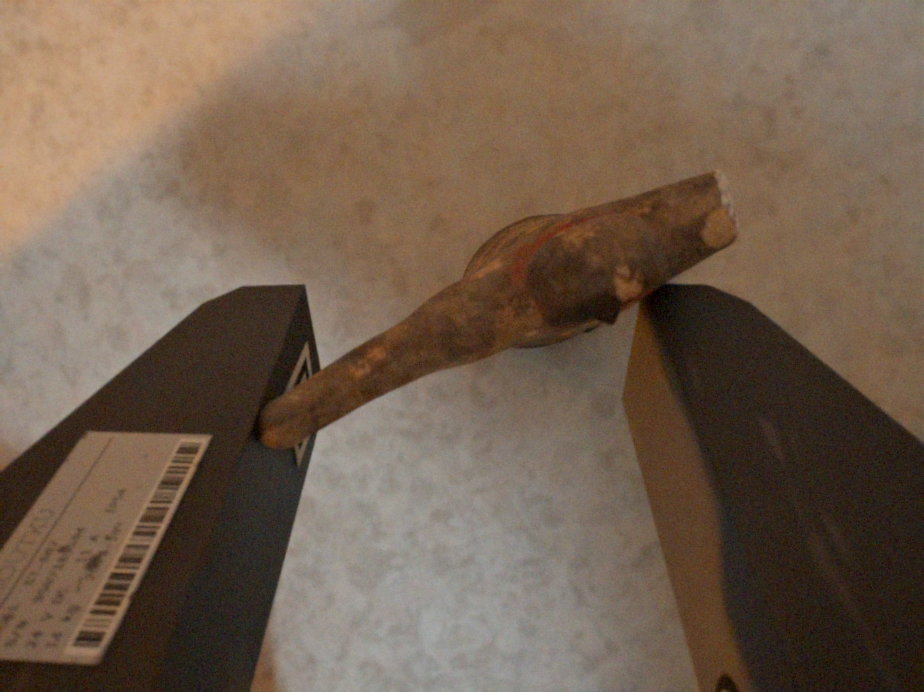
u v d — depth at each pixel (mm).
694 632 79
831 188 153
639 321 105
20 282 174
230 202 167
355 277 165
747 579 64
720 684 70
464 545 168
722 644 70
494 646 169
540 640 168
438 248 163
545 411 163
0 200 173
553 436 164
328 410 85
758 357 88
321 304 167
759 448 75
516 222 157
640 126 156
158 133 167
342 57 161
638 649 166
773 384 84
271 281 168
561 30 156
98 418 81
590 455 163
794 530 66
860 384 156
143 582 63
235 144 166
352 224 164
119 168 169
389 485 169
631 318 160
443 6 158
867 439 76
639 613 165
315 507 171
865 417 79
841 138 152
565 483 164
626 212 93
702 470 76
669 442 89
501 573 168
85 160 170
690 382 84
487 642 170
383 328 166
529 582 167
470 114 159
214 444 77
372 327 166
